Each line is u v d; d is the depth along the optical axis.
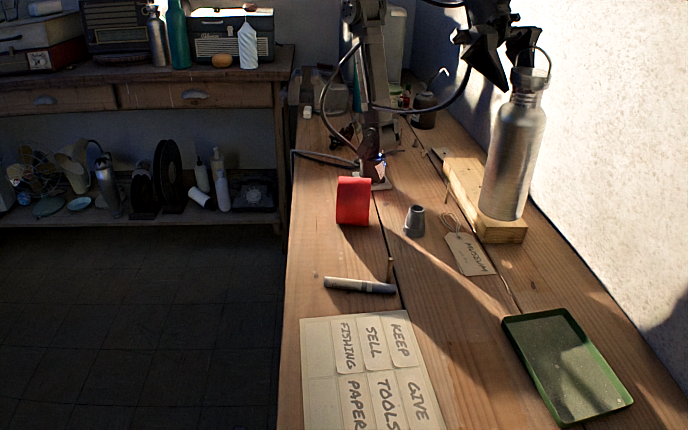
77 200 1.791
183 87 1.387
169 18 1.259
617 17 0.585
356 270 0.652
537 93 0.496
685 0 0.444
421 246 0.716
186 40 1.323
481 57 0.534
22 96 1.319
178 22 1.273
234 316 1.531
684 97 0.469
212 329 1.470
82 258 1.759
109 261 1.755
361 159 0.874
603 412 0.427
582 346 0.531
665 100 0.503
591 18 0.650
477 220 0.753
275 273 1.753
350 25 0.779
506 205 0.571
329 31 1.838
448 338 0.541
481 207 0.605
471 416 0.443
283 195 1.691
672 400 0.450
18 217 1.668
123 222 1.683
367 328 0.548
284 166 1.617
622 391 0.458
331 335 0.535
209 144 2.079
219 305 1.575
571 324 0.561
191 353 1.372
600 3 0.622
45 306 1.490
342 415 0.439
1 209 1.656
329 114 1.279
